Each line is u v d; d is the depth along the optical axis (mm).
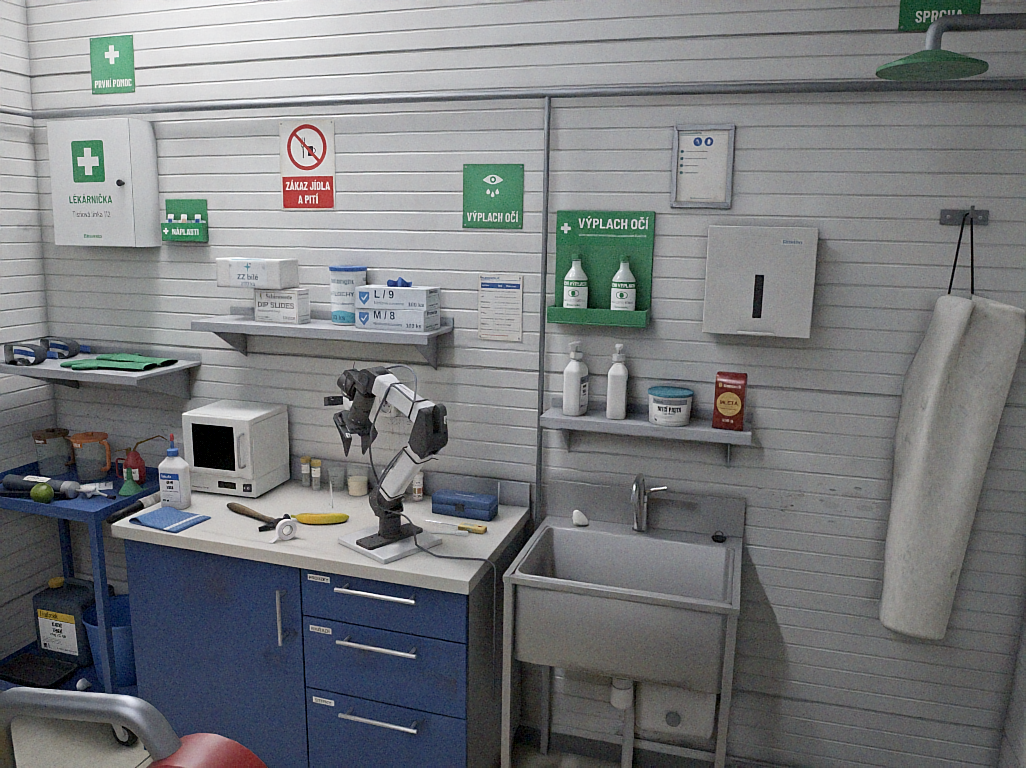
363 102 2495
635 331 2420
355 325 2579
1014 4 1986
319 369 2763
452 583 2054
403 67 2487
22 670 2879
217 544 2256
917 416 2149
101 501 2670
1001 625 2255
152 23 2722
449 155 2494
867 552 2331
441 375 2632
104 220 2751
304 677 2290
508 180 2451
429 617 2127
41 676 2846
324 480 2799
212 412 2624
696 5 2209
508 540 2377
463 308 2569
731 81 2219
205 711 2424
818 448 2322
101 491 2770
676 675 2050
